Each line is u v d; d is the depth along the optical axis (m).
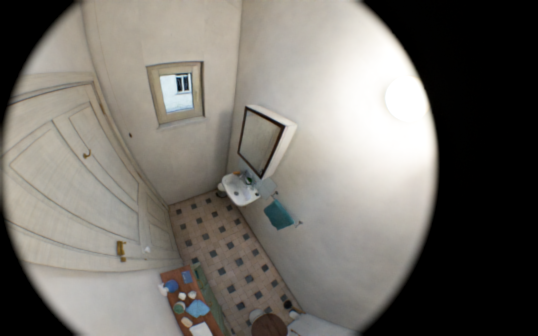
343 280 0.292
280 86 0.558
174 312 0.389
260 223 1.330
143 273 0.440
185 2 0.273
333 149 0.402
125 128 0.774
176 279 0.585
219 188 1.913
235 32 0.556
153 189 1.378
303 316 0.501
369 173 0.243
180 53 0.574
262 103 0.761
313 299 0.499
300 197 0.686
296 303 0.706
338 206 0.415
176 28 0.415
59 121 0.173
